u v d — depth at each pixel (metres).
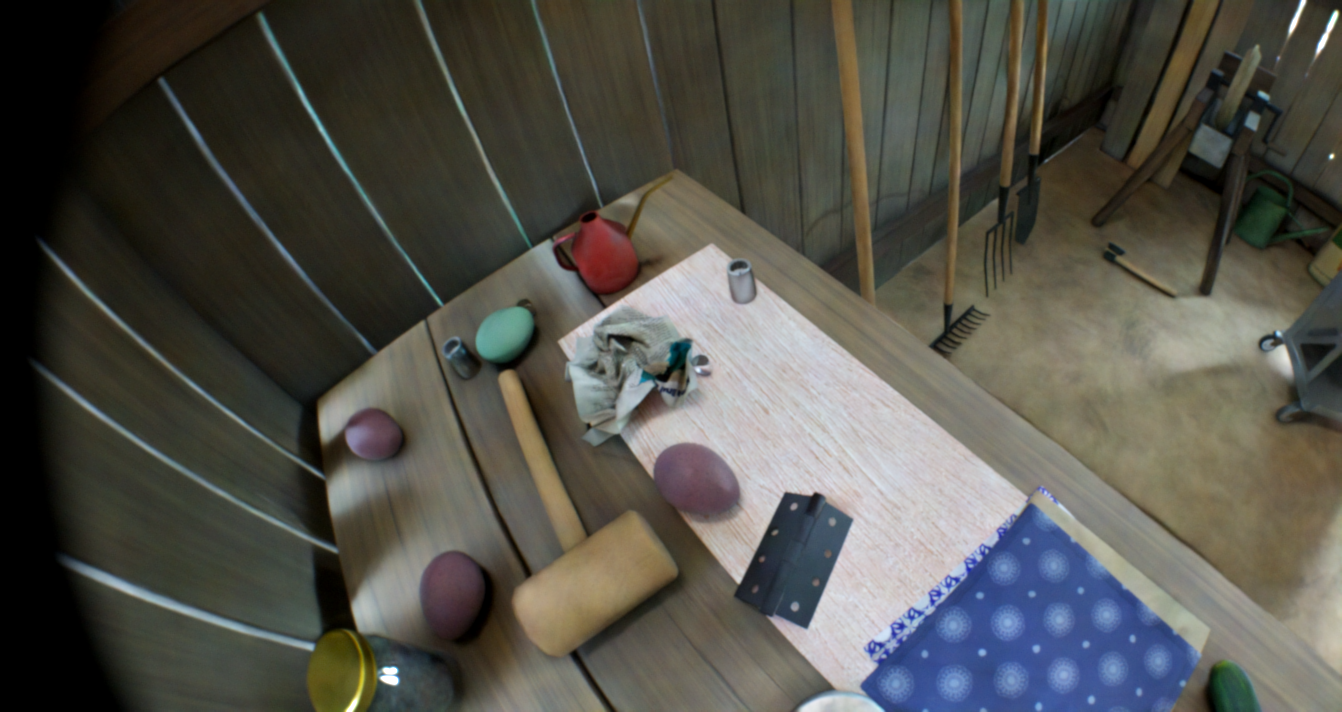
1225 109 1.385
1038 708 0.299
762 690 0.319
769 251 0.619
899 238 1.522
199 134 0.252
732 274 0.523
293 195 0.378
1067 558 0.372
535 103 0.573
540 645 0.283
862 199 0.995
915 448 0.446
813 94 0.952
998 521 0.400
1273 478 1.243
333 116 0.374
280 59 0.295
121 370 0.181
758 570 0.368
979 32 1.223
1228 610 0.330
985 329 1.647
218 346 0.348
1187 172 2.420
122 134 0.174
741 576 0.373
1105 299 1.742
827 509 0.394
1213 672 0.283
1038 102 1.497
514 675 0.309
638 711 0.303
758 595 0.350
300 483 0.408
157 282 0.259
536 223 0.684
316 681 0.190
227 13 0.206
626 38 0.610
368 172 0.444
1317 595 0.983
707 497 0.370
